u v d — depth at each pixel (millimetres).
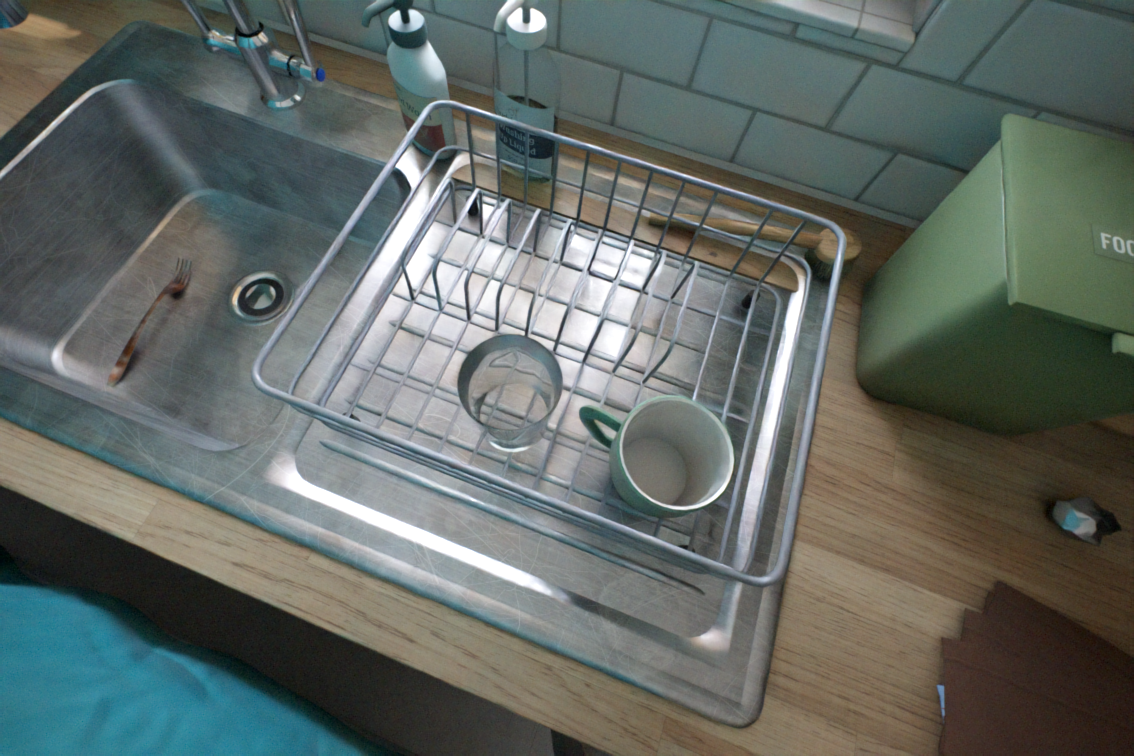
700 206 578
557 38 548
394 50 489
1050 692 387
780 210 431
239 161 685
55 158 598
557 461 466
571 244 559
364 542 426
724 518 452
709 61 509
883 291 494
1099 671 403
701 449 409
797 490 337
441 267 541
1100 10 376
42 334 643
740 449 477
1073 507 440
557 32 542
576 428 479
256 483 441
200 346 672
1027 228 334
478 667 397
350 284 718
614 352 511
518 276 540
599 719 387
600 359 507
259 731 362
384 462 457
